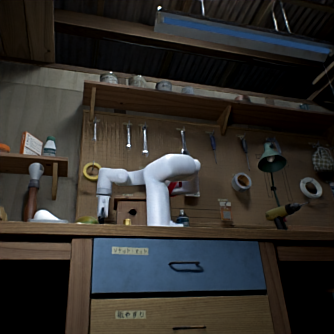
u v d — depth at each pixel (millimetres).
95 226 1127
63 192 1771
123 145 1955
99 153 1891
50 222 1129
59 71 2119
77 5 2494
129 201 1424
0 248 1057
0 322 1440
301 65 2790
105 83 1891
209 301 1126
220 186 2003
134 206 1417
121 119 2034
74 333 987
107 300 1046
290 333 1153
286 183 2140
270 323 1146
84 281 1058
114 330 1013
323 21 2737
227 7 2582
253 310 1151
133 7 2519
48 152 1700
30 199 1294
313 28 2785
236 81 3294
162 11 1912
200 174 2004
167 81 2095
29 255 1069
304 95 3550
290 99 2554
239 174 2000
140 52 2907
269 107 2153
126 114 2053
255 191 2049
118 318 1031
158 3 2503
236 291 1290
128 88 1923
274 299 1194
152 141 2020
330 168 2192
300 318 1795
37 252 1080
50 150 1709
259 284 1199
